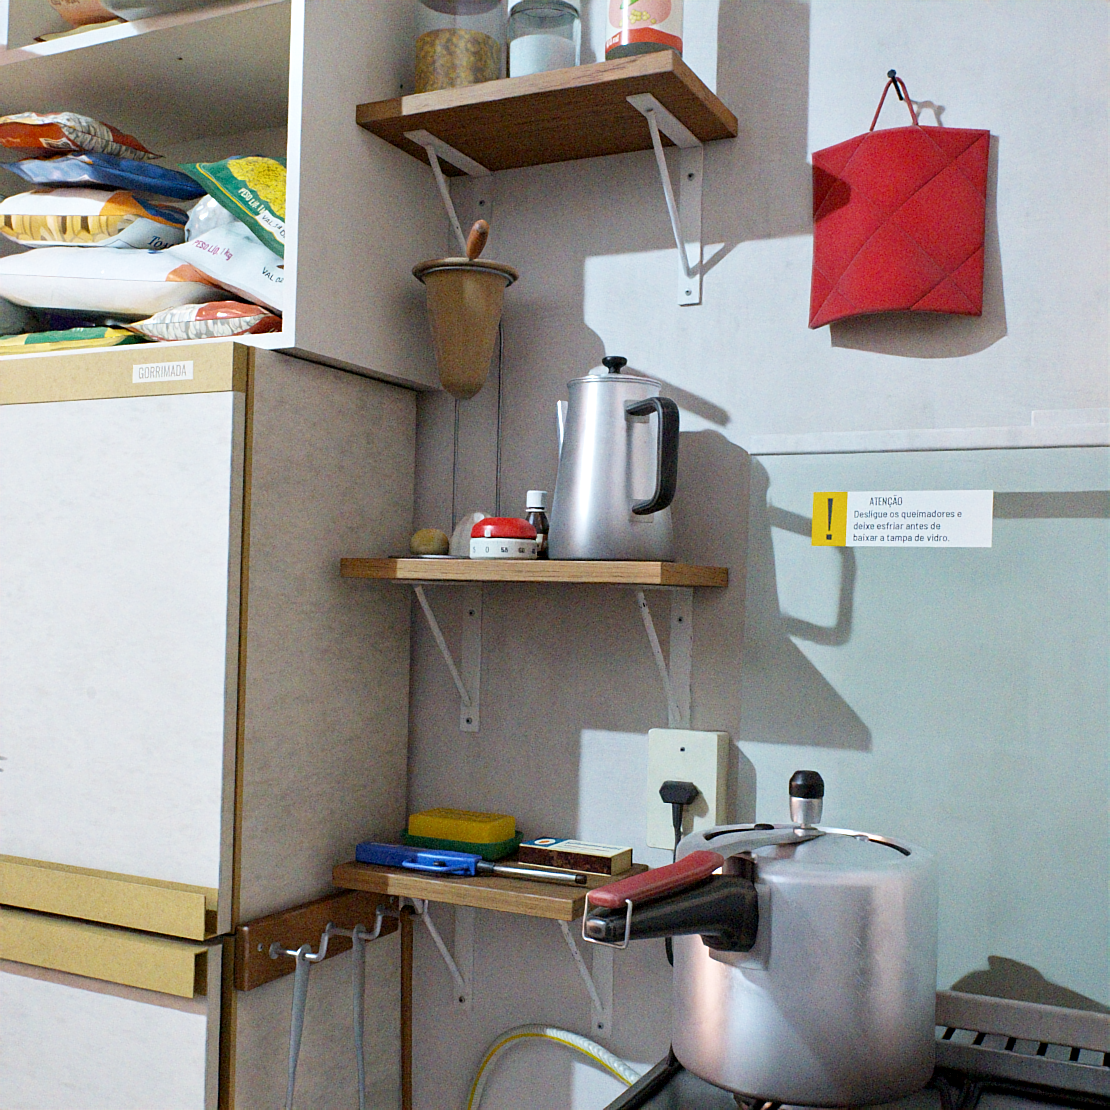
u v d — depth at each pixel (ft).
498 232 4.811
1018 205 3.992
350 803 4.520
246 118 5.181
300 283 4.097
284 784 4.189
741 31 4.409
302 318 4.109
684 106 4.128
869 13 4.215
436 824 4.521
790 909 3.086
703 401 4.433
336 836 4.448
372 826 4.643
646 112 4.115
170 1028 3.939
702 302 4.445
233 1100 3.980
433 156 4.499
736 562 4.365
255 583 4.047
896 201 4.019
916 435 3.851
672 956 4.236
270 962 4.048
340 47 4.270
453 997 4.790
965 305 3.956
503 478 4.772
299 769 4.259
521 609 4.724
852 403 4.205
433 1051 4.838
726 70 4.429
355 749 4.543
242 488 3.994
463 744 4.817
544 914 3.957
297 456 4.228
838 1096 3.063
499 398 4.712
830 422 4.236
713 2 4.457
